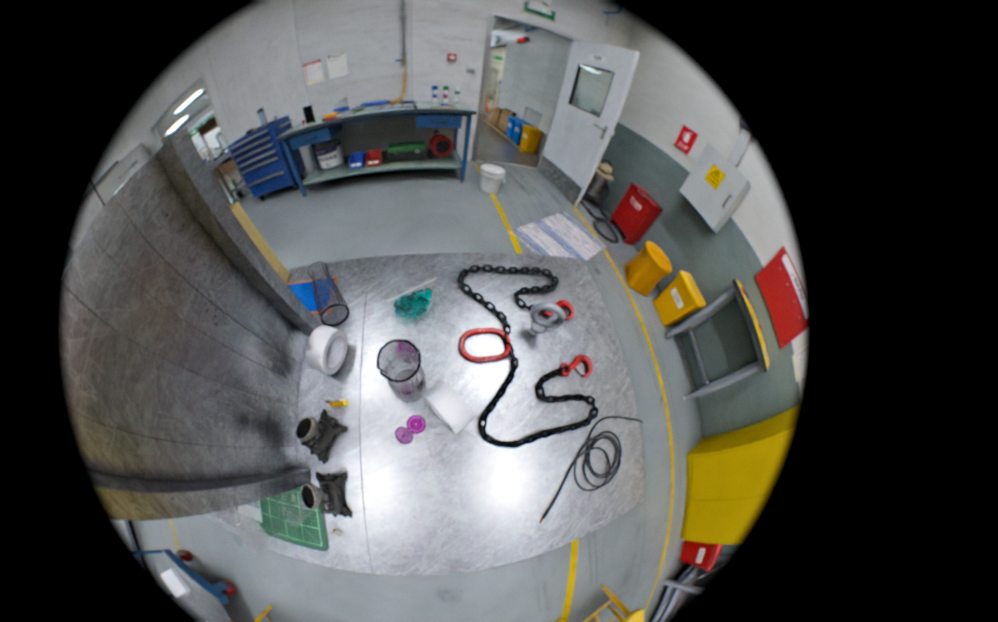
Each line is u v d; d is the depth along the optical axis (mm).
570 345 542
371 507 366
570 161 1722
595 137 1227
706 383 878
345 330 550
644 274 1285
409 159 1894
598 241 1704
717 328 801
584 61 660
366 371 504
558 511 352
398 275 632
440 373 506
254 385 313
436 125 1419
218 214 181
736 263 499
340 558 295
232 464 209
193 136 2891
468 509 369
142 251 82
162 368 123
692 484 588
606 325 574
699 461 614
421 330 554
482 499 379
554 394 483
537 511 358
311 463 400
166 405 119
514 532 337
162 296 126
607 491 357
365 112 1259
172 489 73
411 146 1755
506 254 683
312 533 316
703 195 602
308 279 627
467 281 626
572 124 1406
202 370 195
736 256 482
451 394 383
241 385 277
